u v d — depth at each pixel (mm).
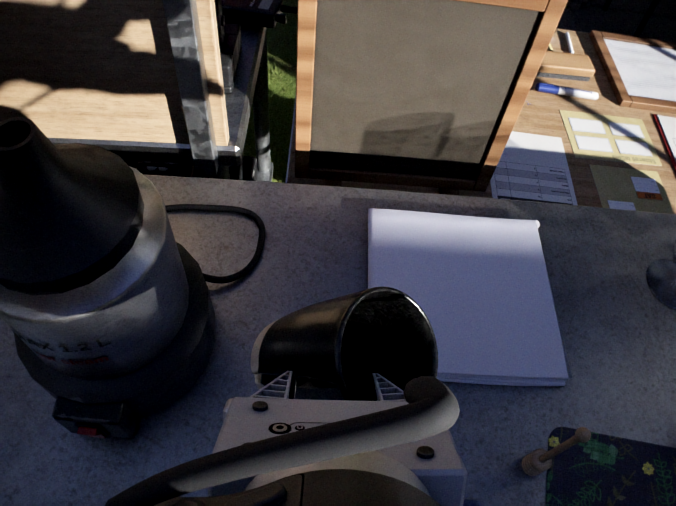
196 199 624
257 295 563
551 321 552
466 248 594
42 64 609
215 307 551
